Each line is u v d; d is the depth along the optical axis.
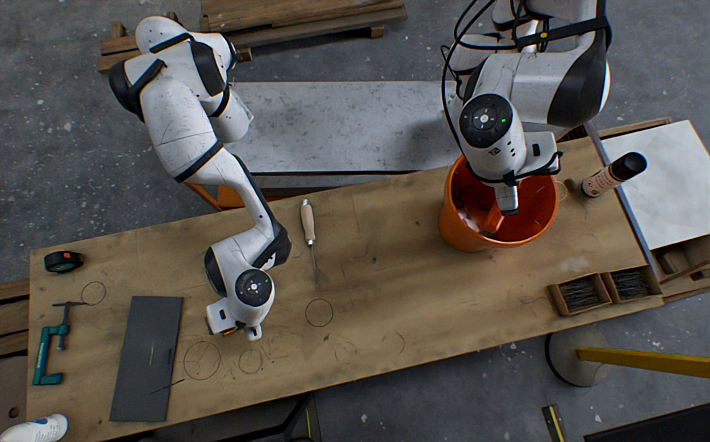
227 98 1.144
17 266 1.822
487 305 1.051
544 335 1.755
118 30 2.165
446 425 1.643
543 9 0.597
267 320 1.034
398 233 1.108
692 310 1.795
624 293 1.051
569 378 1.671
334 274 1.072
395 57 2.191
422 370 1.706
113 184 1.948
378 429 1.636
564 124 0.507
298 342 1.018
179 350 1.009
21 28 2.223
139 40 0.734
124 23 2.241
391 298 1.054
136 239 1.095
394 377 1.697
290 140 1.322
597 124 2.078
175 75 0.696
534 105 0.505
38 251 1.082
